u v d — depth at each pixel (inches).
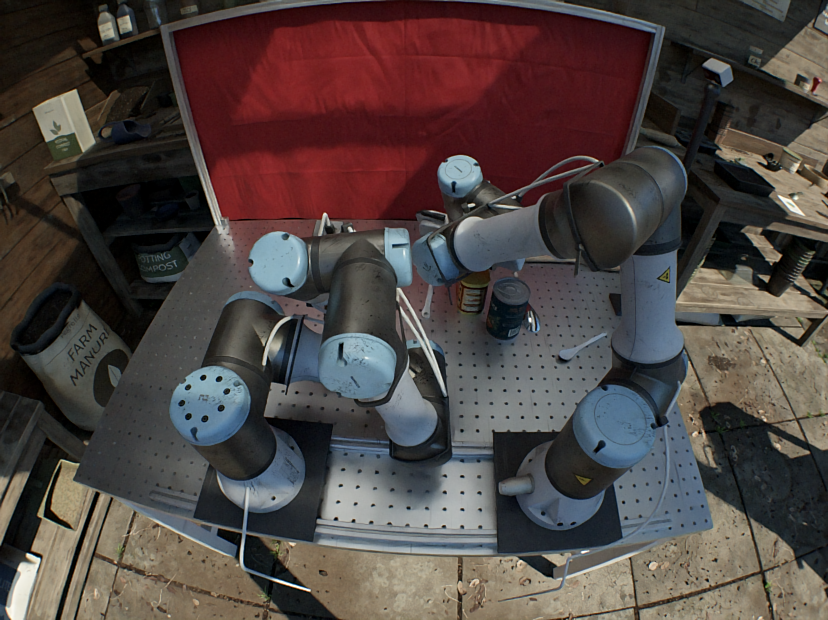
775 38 39.90
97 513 36.29
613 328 28.91
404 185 36.41
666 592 34.34
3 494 22.99
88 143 44.05
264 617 34.79
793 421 48.45
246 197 37.98
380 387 12.06
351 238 14.99
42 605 25.77
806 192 46.08
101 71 50.77
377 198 37.49
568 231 11.31
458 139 32.32
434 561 40.30
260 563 39.32
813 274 79.07
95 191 56.54
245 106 30.63
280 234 14.37
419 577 38.95
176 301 31.12
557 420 23.33
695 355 60.27
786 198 42.36
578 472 14.25
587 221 10.49
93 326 45.35
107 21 42.18
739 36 42.01
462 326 29.02
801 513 37.00
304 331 18.91
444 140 32.51
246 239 37.28
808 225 39.77
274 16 24.73
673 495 19.00
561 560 39.33
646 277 13.55
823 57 38.62
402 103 30.43
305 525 18.00
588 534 17.22
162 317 29.76
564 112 29.54
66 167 41.88
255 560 39.42
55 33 37.70
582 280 32.69
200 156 33.45
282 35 25.98
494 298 25.99
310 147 33.72
